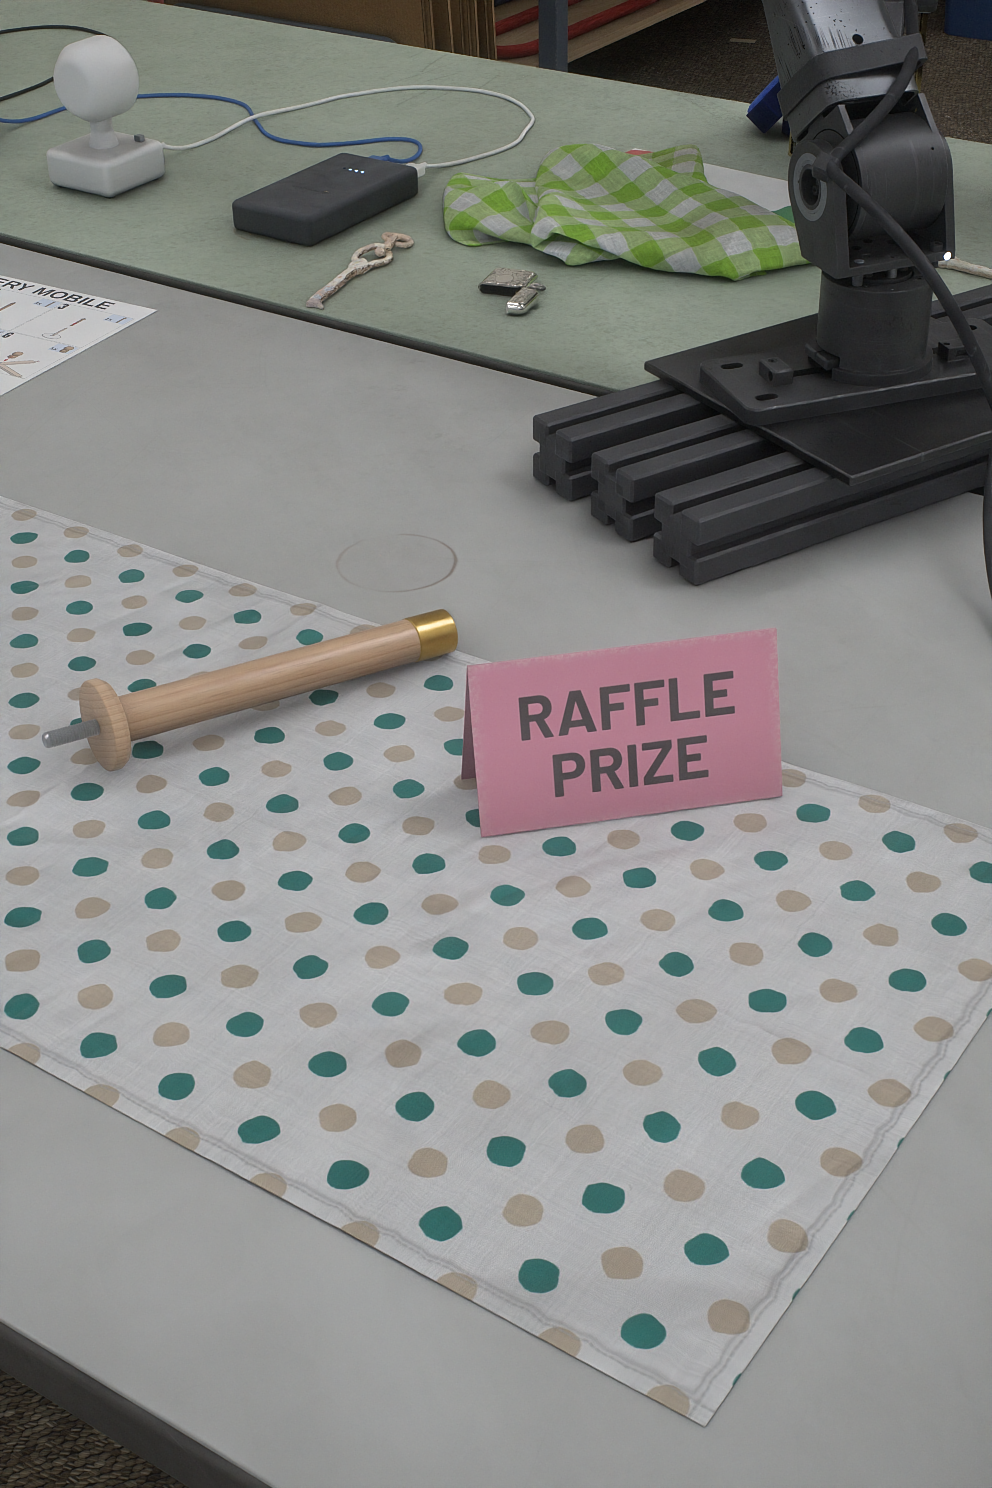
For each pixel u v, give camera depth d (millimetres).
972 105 4260
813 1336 669
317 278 1471
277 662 973
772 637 898
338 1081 771
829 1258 696
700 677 897
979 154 1678
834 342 1161
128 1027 800
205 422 1269
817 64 1116
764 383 1166
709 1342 666
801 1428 639
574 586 1088
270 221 1531
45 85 1894
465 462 1216
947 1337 667
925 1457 629
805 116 1140
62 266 1500
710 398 1175
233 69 1927
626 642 1039
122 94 1599
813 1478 623
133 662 1029
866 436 1128
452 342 1368
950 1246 700
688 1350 664
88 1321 679
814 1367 658
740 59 4579
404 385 1311
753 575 1095
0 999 815
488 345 1363
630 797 906
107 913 860
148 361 1351
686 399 1188
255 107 1824
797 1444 634
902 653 1025
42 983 823
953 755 949
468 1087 767
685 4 4239
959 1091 763
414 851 892
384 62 1938
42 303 1438
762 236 1456
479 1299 683
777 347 1234
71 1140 750
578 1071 774
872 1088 764
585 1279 689
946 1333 669
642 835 899
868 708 983
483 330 1385
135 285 1466
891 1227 707
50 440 1251
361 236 1542
